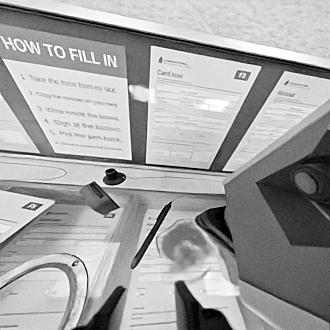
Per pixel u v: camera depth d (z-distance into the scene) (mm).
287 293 59
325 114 79
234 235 115
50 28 151
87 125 234
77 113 219
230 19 149
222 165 309
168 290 181
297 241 69
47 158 277
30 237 218
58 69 178
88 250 213
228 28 155
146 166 298
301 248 61
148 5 141
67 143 260
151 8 143
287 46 168
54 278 178
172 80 188
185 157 290
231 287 194
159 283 187
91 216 268
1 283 113
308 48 169
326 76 188
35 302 157
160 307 166
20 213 174
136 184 260
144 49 165
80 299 111
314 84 194
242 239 103
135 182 266
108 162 293
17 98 203
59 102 207
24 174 242
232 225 124
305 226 79
